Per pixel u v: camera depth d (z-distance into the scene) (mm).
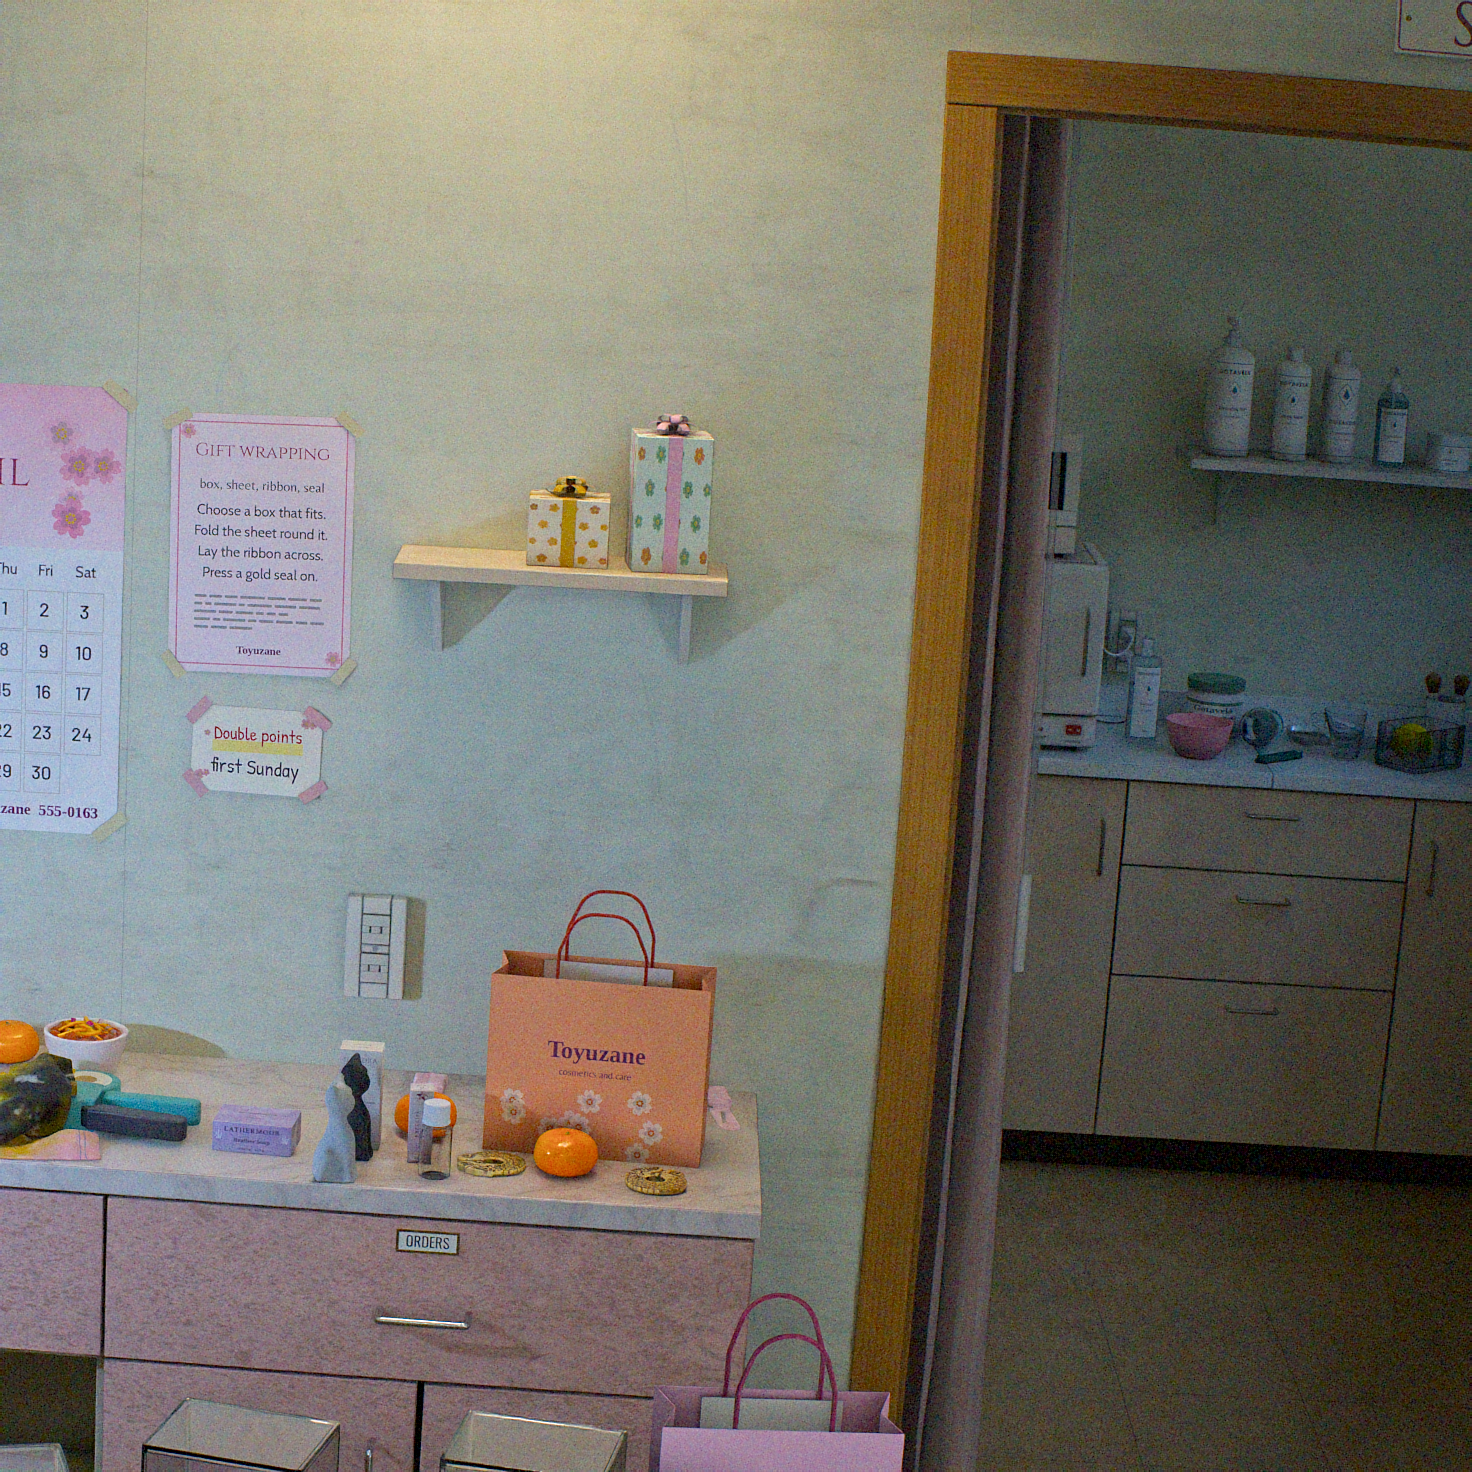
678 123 3905
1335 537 6754
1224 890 6511
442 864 4146
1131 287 6688
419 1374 3856
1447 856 6441
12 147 4002
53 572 4115
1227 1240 6347
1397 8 3765
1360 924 6494
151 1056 4230
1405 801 6427
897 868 4069
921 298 3918
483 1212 3798
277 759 4137
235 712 4129
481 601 4064
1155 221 6651
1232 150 6599
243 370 4033
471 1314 3826
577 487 3934
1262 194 6612
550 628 4062
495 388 4003
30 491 4095
